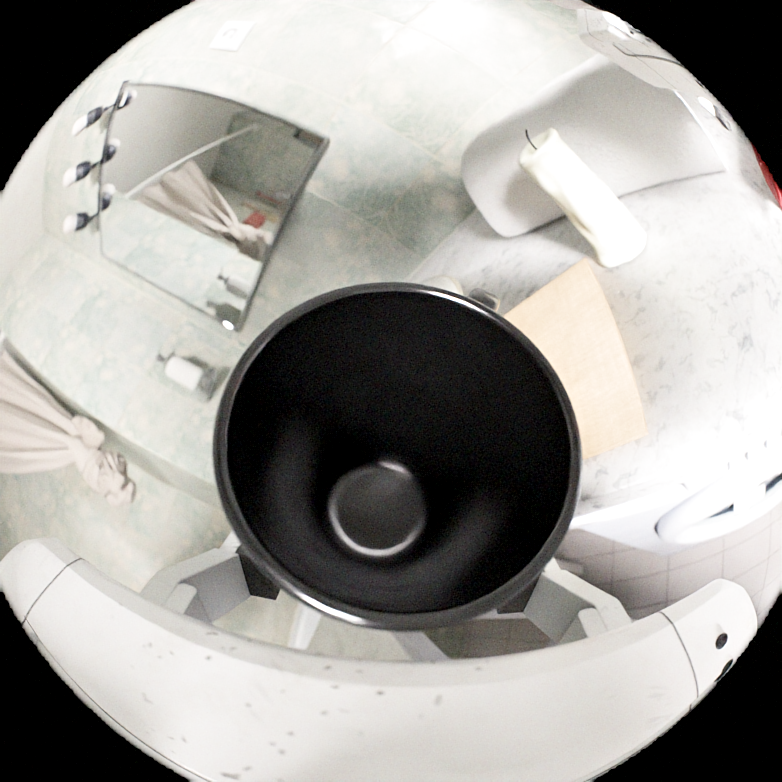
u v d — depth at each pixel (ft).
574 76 0.478
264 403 0.270
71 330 2.278
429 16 0.776
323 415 0.404
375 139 1.559
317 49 1.031
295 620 4.315
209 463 2.840
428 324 0.309
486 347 0.297
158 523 3.827
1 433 1.361
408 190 1.824
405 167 1.693
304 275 2.550
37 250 1.959
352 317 0.293
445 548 0.398
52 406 1.945
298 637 4.066
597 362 0.636
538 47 0.801
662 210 0.562
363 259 2.337
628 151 0.518
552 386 0.242
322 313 0.267
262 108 1.335
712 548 1.529
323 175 1.806
